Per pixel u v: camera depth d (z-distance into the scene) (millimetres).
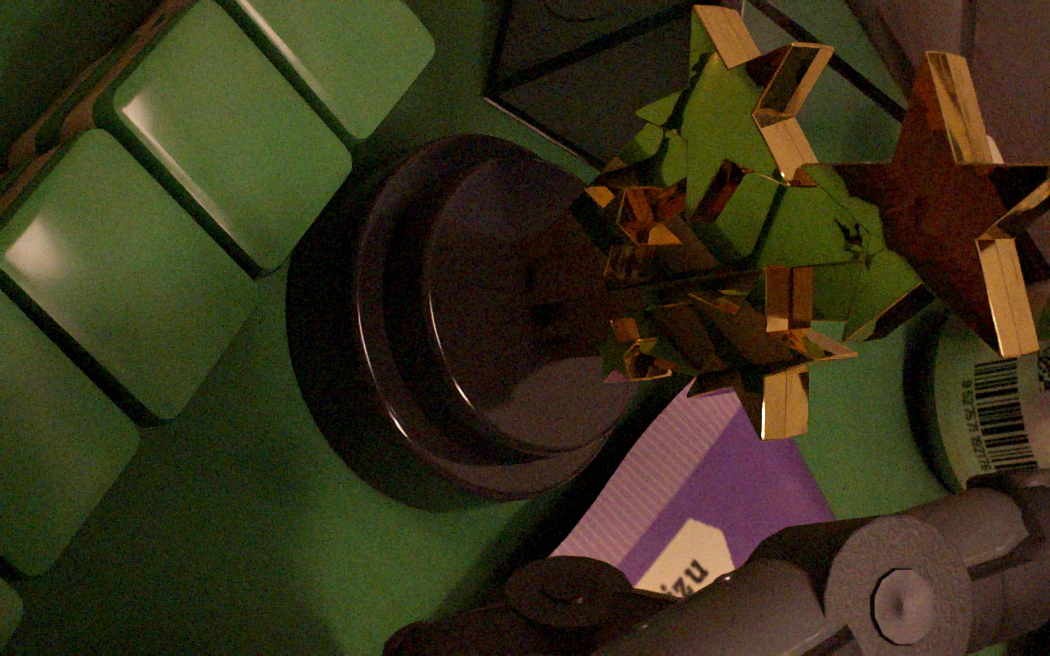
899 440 427
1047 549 156
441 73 331
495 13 344
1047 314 402
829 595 144
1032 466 404
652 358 275
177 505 272
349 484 298
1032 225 475
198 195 236
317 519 292
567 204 303
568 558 190
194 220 236
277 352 291
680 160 262
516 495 299
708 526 334
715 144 251
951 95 223
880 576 146
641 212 268
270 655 280
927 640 147
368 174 297
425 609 306
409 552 305
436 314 276
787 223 246
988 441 410
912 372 436
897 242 228
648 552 324
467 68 336
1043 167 209
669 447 340
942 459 425
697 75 252
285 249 246
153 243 229
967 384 413
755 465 350
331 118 258
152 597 265
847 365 415
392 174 290
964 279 220
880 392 424
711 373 257
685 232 262
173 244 232
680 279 263
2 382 209
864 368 420
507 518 324
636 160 269
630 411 354
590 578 185
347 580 294
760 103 244
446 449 289
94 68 259
